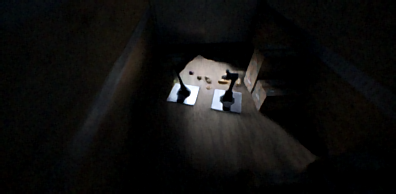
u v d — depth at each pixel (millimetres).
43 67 594
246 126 1641
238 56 2687
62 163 646
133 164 1355
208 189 1216
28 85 535
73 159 718
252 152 1434
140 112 1713
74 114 740
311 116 1595
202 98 1944
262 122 1679
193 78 2239
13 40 497
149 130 1606
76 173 732
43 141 578
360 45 1109
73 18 768
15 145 486
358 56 1126
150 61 2300
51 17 642
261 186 974
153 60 2504
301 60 1693
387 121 980
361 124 1131
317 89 1502
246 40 3032
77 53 782
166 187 1226
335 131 1338
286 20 1894
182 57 2443
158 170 1319
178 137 1547
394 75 935
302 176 1016
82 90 804
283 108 1754
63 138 669
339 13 1247
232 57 2663
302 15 1642
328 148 1416
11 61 488
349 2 1167
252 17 2699
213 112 1780
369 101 1072
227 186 1231
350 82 1183
